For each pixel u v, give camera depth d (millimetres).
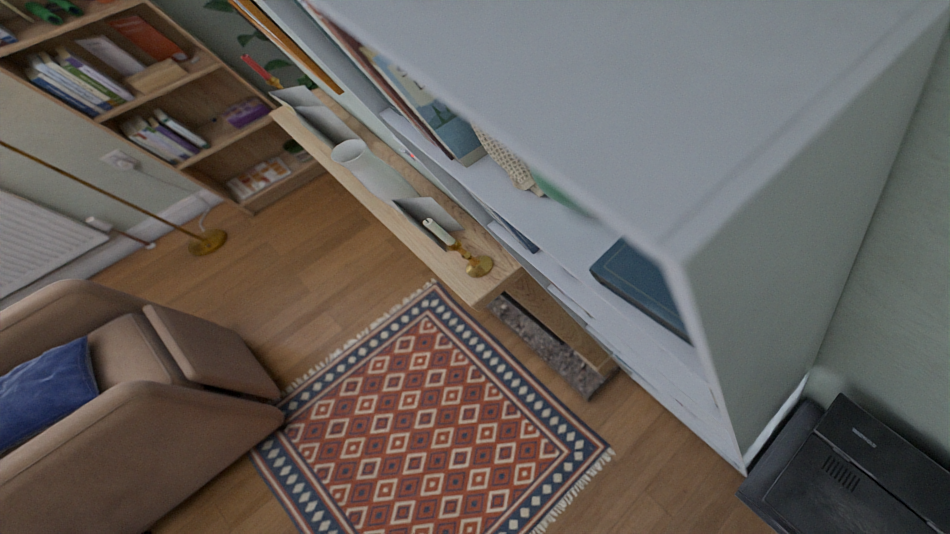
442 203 1286
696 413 1061
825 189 307
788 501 871
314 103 1360
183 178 2458
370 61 487
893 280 626
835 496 876
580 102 247
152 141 2131
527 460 1936
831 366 1056
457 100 247
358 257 2444
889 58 267
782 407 1079
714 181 219
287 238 2502
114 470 1543
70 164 2134
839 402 964
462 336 2214
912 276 590
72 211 2219
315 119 1305
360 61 521
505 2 293
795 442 1293
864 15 288
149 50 2067
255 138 2571
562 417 2025
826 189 309
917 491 880
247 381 1872
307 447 1957
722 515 1843
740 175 221
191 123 2342
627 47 271
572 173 222
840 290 683
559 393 2086
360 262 2428
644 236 203
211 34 2248
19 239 2100
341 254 2452
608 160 226
